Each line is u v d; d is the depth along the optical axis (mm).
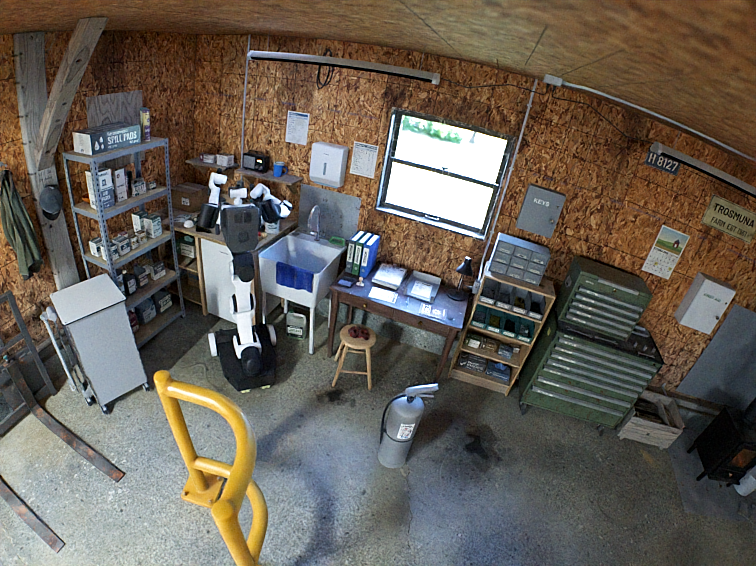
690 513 2324
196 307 3539
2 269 1826
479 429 2915
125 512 1770
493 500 2372
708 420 3078
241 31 2451
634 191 2509
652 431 2855
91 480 1853
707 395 3049
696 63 568
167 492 1968
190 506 1939
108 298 2095
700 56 514
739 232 2330
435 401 3106
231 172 3392
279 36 2679
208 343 3163
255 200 2766
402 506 2251
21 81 1504
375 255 3228
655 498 2456
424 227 3178
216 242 2946
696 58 537
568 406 2926
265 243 3045
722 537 2106
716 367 2888
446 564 1945
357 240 2990
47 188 1949
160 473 2059
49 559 1356
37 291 2159
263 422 2608
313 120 2980
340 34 2103
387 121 2824
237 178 3462
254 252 2915
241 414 1452
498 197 2867
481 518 2243
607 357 2605
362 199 3214
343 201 3269
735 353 2759
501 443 2820
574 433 3002
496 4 701
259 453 2383
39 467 1773
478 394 3256
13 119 1590
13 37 1344
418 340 3622
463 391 3260
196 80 3057
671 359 3041
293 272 2871
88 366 2059
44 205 1952
